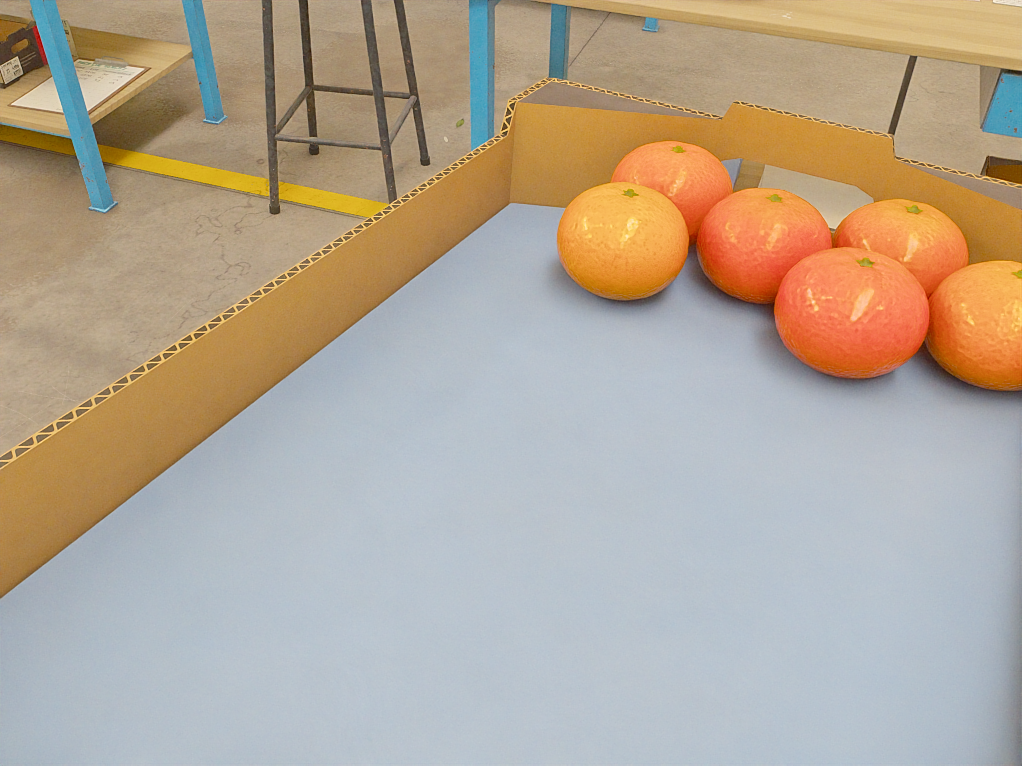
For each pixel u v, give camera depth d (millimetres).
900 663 303
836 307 401
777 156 521
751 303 481
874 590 328
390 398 397
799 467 378
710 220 467
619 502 355
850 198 2144
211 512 336
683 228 455
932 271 447
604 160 542
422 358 422
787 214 450
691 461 377
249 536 328
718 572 329
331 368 411
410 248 470
